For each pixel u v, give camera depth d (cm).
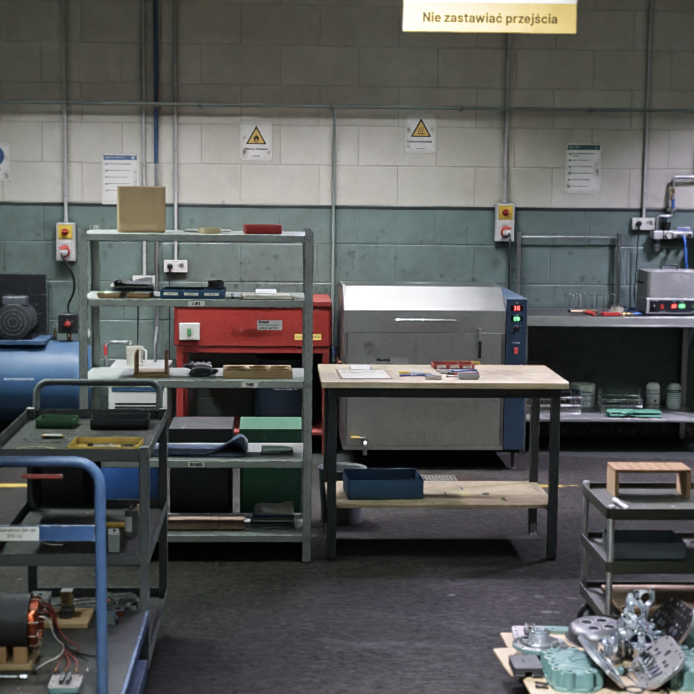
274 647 534.4
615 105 954.6
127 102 931.8
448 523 728.7
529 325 905.6
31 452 457.9
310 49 941.8
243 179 949.1
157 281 948.7
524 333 853.3
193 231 656.5
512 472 856.8
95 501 366.0
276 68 942.1
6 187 942.9
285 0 937.6
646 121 954.5
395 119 949.2
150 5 934.2
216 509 703.4
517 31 327.1
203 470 701.0
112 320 955.6
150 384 540.4
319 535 701.4
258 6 937.3
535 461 705.8
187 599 593.5
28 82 936.1
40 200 944.8
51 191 944.5
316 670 510.1
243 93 943.0
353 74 944.8
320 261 957.3
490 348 853.4
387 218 956.2
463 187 956.1
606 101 954.0
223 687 492.3
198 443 687.2
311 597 598.2
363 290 862.5
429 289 865.5
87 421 529.8
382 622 565.8
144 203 645.5
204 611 577.5
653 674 451.2
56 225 939.7
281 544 683.5
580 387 954.3
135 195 644.5
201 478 701.4
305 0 938.2
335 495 652.3
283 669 510.8
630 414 920.9
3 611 400.8
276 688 491.9
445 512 752.5
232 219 951.7
